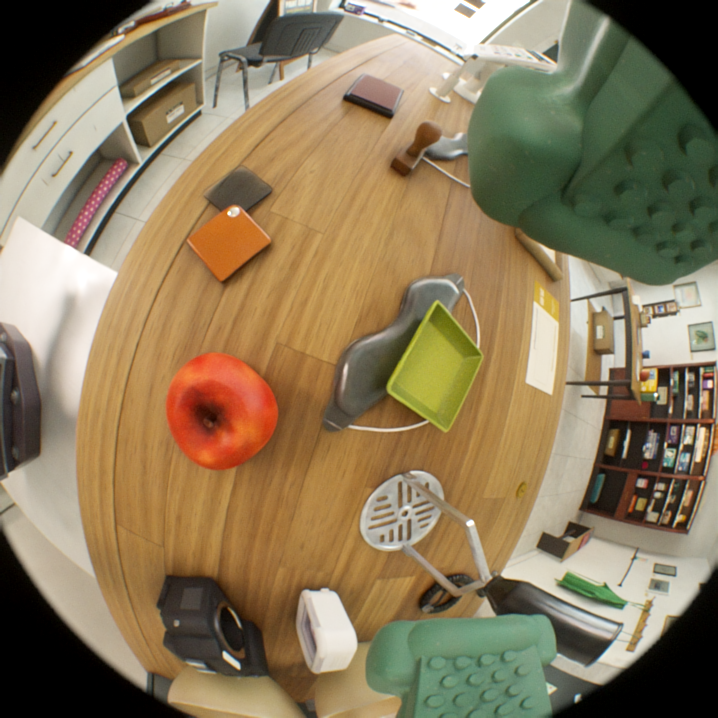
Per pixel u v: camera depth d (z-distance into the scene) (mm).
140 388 137
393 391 183
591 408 2283
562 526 2048
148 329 143
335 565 182
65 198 416
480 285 269
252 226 172
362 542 194
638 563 815
